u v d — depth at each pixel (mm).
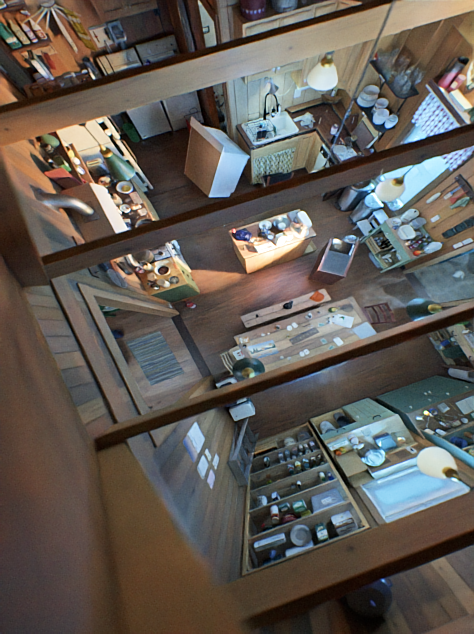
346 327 3183
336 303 3226
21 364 449
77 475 490
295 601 1094
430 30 2132
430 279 4050
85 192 2316
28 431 315
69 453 511
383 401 3492
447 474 1497
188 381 3827
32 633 149
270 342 3152
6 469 211
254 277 4061
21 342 548
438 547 1123
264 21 2198
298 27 1532
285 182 1383
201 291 4029
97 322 1710
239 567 1756
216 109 3874
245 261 3378
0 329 411
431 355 3874
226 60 1569
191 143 3496
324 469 2573
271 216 4213
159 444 1653
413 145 1414
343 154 3339
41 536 219
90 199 2305
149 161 4366
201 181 3854
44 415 444
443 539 1134
